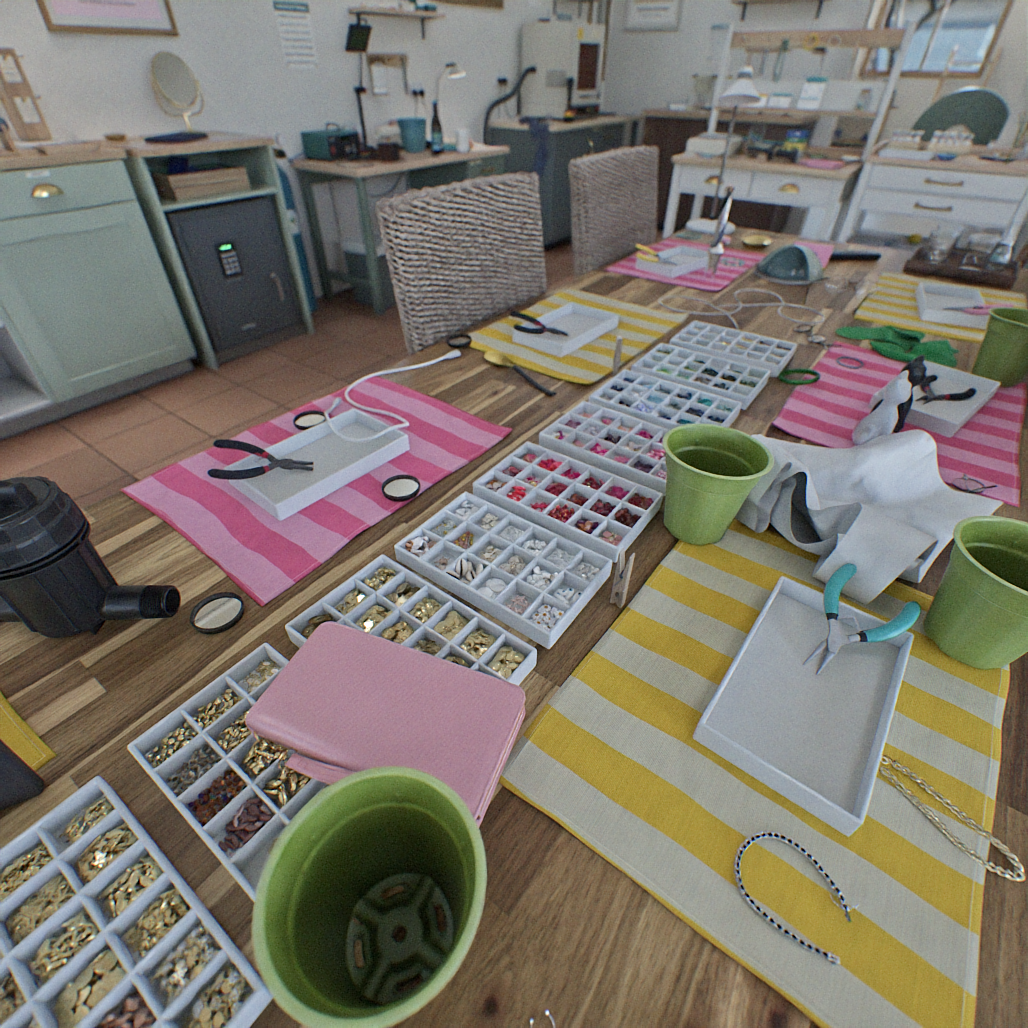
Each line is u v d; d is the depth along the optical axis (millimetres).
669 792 426
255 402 2456
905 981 339
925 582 603
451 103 3814
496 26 3873
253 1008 317
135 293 2340
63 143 2073
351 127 3143
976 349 1102
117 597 527
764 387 965
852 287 1404
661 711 480
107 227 2176
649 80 4912
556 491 708
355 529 656
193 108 2621
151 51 2417
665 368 991
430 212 1042
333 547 636
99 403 2434
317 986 278
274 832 396
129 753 448
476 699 434
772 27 4249
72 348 2235
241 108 2784
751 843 395
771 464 578
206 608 561
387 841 357
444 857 347
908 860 389
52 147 1984
